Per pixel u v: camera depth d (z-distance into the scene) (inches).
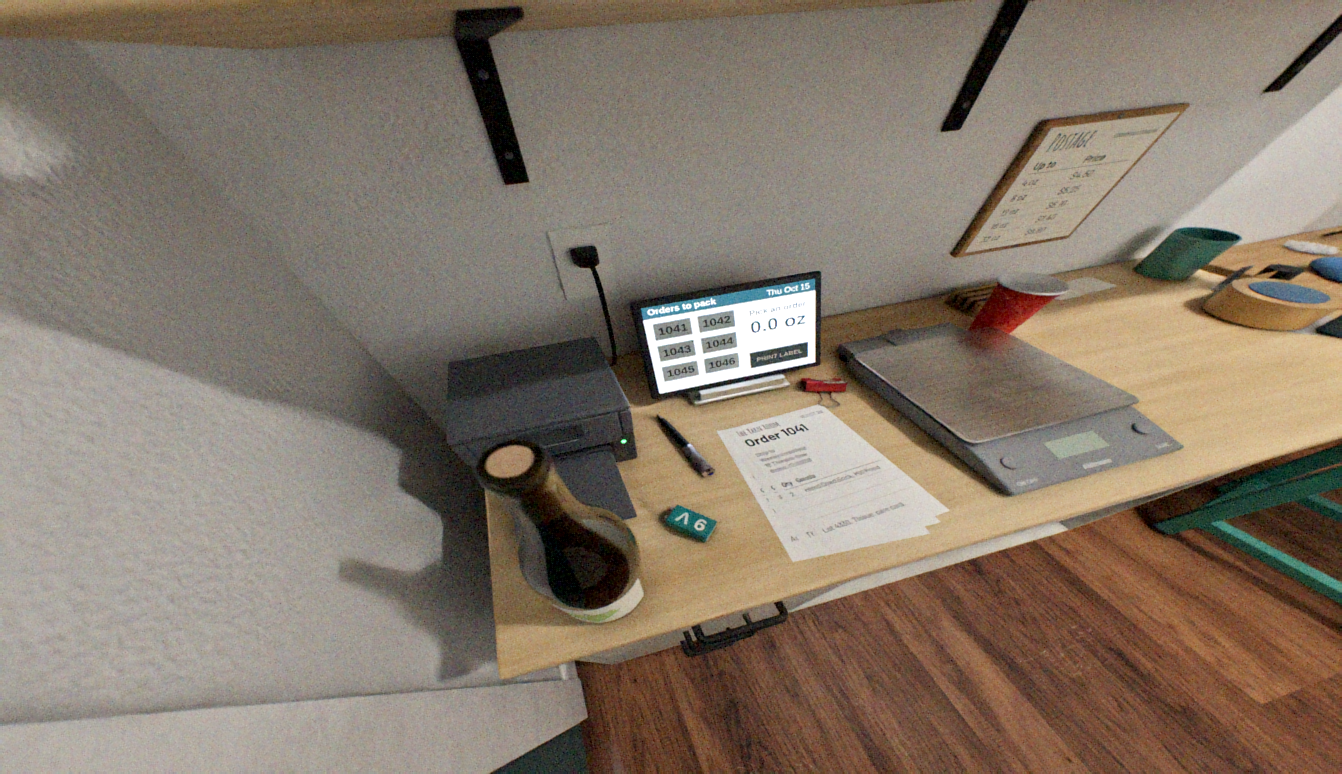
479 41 12.37
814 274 19.72
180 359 10.40
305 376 15.15
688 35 13.67
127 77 11.35
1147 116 20.41
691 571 14.98
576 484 16.25
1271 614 39.58
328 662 11.64
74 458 7.58
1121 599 41.36
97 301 8.93
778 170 18.40
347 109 13.05
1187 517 43.31
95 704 6.73
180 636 8.26
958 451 17.84
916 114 17.87
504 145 14.76
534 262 19.13
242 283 13.58
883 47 15.41
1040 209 23.93
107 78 11.19
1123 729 33.91
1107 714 34.69
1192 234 28.20
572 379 16.59
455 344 21.95
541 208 17.16
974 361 20.95
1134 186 25.05
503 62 13.06
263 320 13.96
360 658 12.91
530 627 13.84
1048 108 19.23
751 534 15.95
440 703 15.00
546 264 19.37
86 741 5.95
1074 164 21.78
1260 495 37.94
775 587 14.37
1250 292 23.71
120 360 8.97
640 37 13.40
